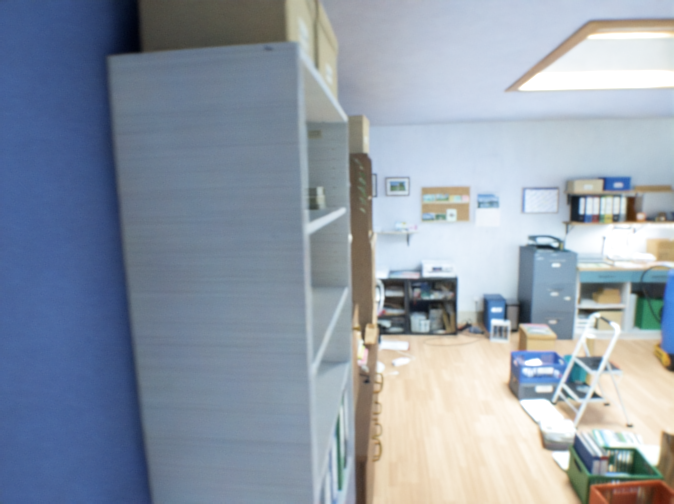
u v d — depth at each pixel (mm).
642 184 5217
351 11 1839
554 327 4979
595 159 5236
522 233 5469
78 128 659
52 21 601
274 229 738
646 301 4922
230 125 719
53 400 604
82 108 668
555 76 3329
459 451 2969
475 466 2801
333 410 1244
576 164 5270
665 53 3222
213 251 756
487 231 5484
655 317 4584
